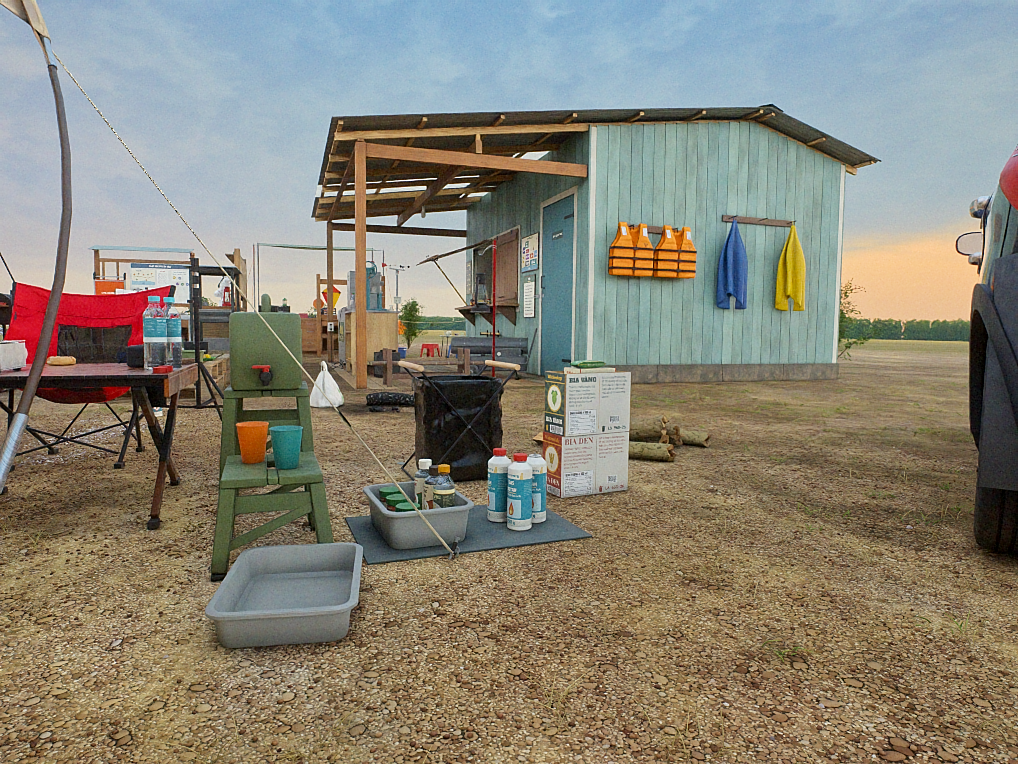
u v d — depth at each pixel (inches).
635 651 45.99
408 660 44.39
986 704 39.09
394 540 65.75
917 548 68.29
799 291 296.38
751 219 294.01
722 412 183.96
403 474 101.43
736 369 298.22
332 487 92.55
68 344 113.55
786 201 300.57
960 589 57.17
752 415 177.51
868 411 189.74
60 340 113.11
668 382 286.91
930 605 53.79
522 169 258.68
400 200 404.13
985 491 60.08
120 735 35.36
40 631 47.26
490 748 35.02
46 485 90.82
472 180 349.95
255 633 45.47
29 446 119.83
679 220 282.79
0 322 304.17
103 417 159.44
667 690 40.93
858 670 43.14
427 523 62.41
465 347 301.04
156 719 36.96
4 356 69.14
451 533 67.79
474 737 35.97
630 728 36.93
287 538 69.83
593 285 271.93
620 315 277.27
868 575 60.61
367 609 52.43
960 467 110.37
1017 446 56.03
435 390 93.88
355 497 87.26
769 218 298.28
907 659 44.76
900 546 68.95
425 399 94.75
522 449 123.84
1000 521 60.81
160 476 76.87
